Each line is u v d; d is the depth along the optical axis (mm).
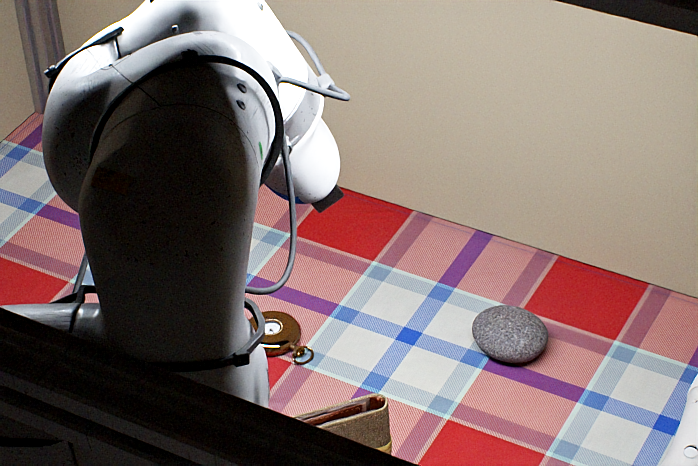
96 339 771
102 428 672
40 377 668
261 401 784
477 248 1565
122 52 945
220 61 832
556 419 1397
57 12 1691
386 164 1593
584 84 1423
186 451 643
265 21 946
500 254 1558
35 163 1692
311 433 639
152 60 847
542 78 1441
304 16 1534
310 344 1477
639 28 1362
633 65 1387
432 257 1558
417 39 1484
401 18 1479
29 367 673
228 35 875
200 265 737
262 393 784
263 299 1524
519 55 1439
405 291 1525
